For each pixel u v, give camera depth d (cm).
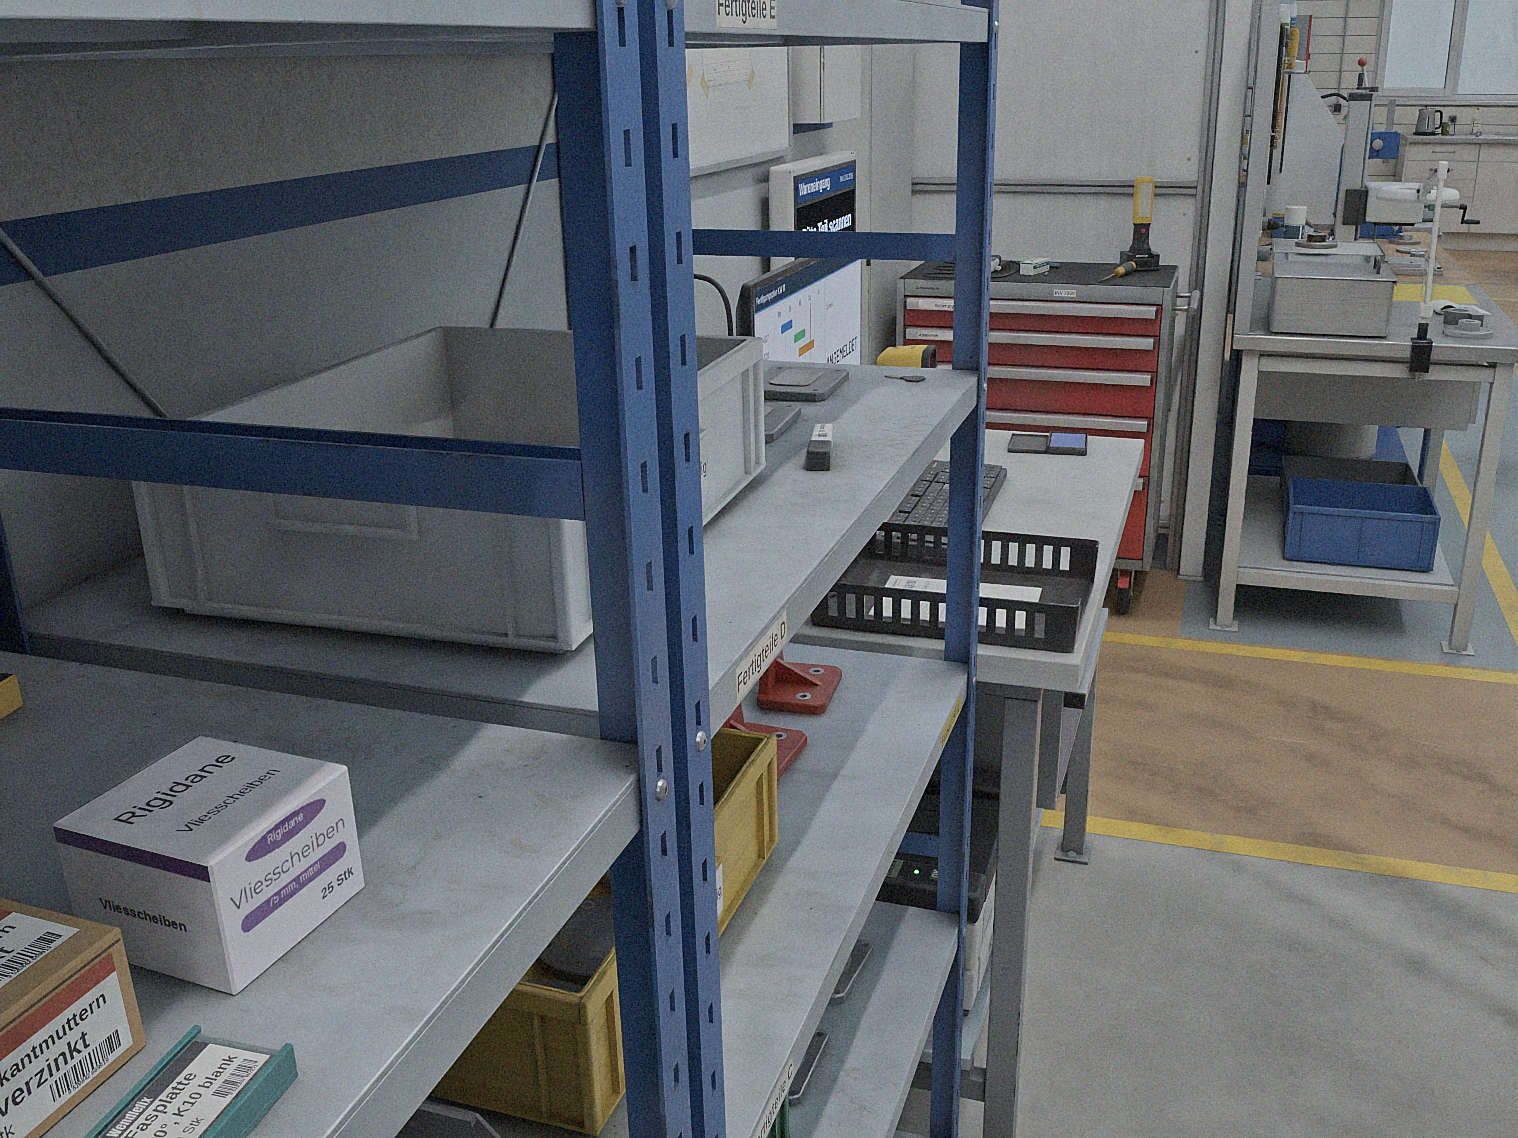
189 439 74.9
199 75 103.6
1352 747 328.7
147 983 53.6
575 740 72.4
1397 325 376.5
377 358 110.8
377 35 62.9
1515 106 1138.2
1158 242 414.1
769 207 225.7
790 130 233.8
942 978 168.9
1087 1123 214.8
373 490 72.1
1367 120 458.4
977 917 199.6
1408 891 271.8
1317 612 408.2
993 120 144.5
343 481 72.5
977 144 146.9
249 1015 51.7
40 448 78.7
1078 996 244.3
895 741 148.8
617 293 60.4
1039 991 245.9
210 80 104.8
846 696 159.5
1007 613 169.9
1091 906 270.1
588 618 84.4
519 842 63.0
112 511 99.6
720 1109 85.7
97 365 96.9
